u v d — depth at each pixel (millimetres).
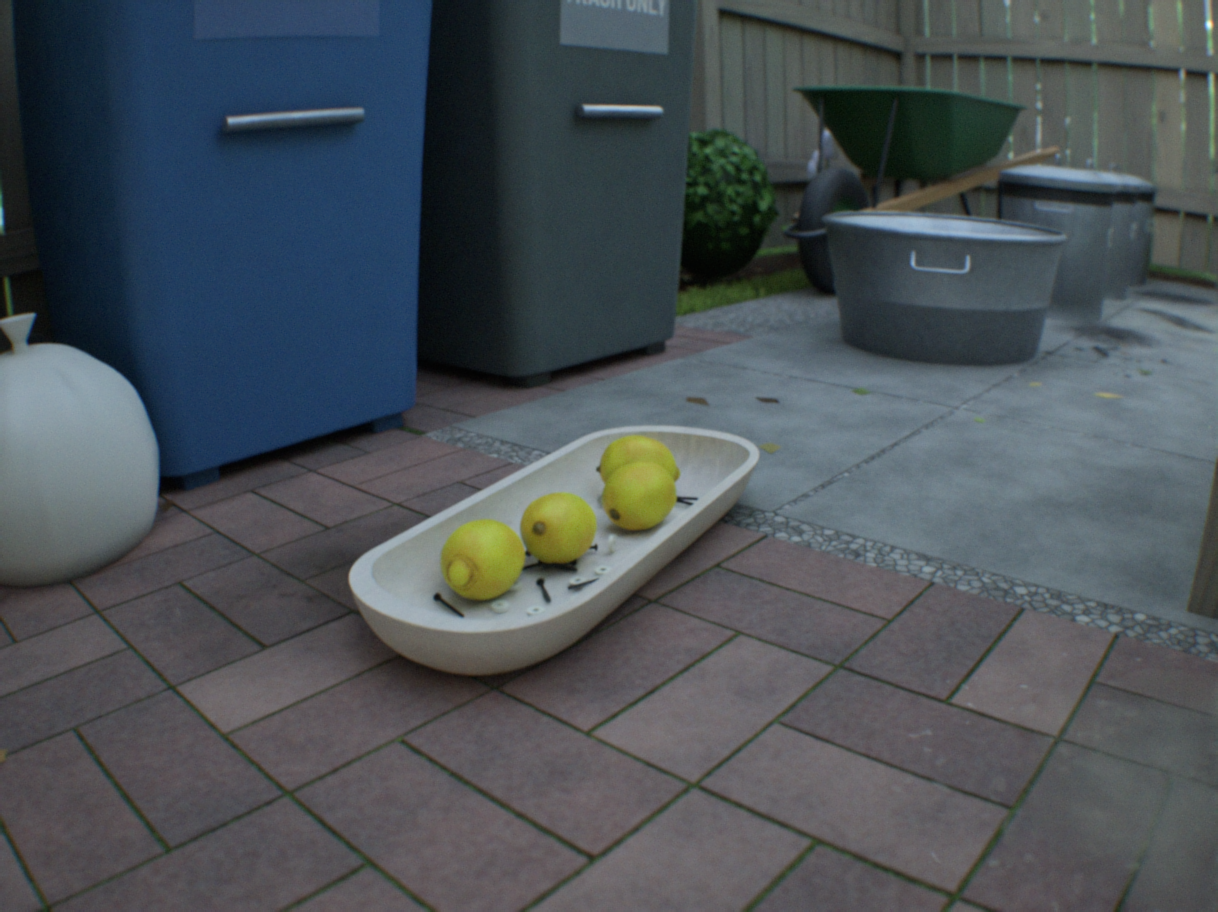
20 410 907
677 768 671
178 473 1226
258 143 1174
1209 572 806
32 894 501
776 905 529
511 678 800
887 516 1110
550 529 937
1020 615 863
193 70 1066
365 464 1345
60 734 689
